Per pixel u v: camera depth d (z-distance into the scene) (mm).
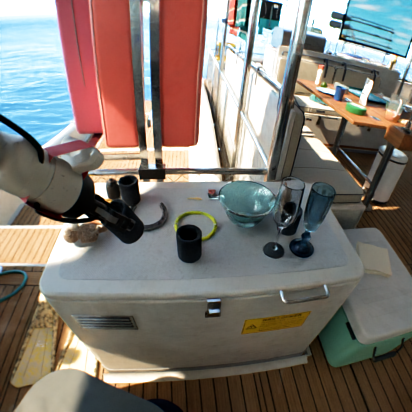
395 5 2266
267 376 952
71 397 559
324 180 1301
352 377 964
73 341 923
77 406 545
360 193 1272
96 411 547
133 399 591
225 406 840
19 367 788
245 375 947
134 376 868
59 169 289
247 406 849
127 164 3415
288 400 879
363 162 2657
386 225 1842
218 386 899
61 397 552
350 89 2113
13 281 1077
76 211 333
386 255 1046
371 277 974
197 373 921
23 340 878
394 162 1831
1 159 225
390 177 1908
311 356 1035
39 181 261
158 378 885
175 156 3716
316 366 999
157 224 695
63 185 295
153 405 589
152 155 3672
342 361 929
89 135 4022
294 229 728
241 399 868
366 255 1035
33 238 1603
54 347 878
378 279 968
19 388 738
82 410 541
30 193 261
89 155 316
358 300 882
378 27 2435
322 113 2442
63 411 527
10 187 238
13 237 1573
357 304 868
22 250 1505
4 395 706
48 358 844
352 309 854
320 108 2414
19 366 790
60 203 302
